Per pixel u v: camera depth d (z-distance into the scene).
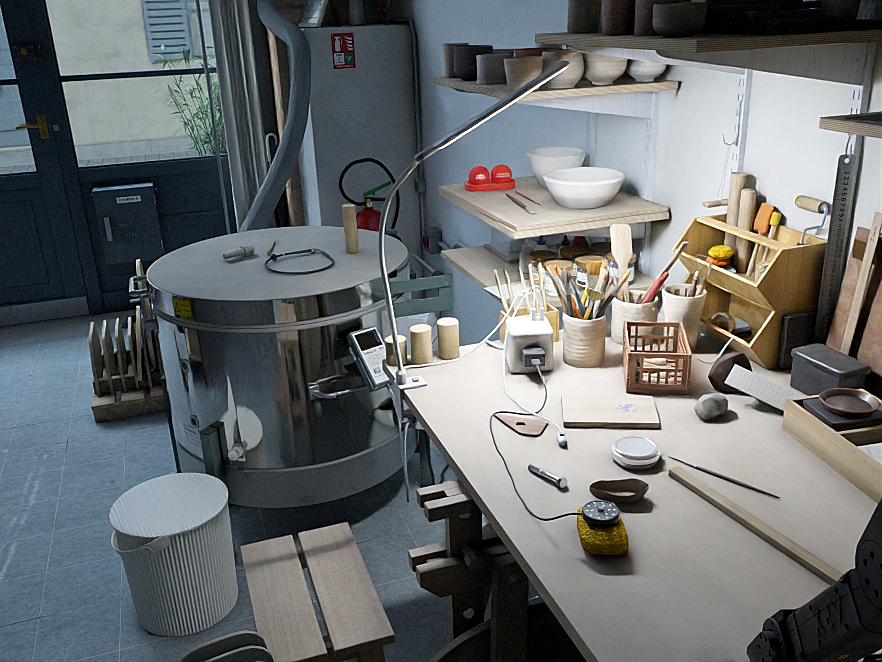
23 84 4.154
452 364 1.752
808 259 1.605
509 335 1.668
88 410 3.523
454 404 1.576
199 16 3.944
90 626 2.268
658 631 0.992
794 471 1.312
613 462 1.358
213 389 2.324
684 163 2.034
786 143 1.694
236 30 4.150
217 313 2.221
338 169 4.002
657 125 2.118
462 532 1.361
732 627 0.993
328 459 2.408
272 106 4.586
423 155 1.500
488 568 1.375
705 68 1.721
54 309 4.571
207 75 4.045
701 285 1.701
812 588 1.053
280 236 2.803
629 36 1.414
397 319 2.445
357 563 1.685
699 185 1.990
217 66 4.172
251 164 4.374
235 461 2.396
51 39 4.140
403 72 3.946
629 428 1.463
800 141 1.656
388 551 2.533
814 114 1.610
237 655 1.286
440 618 2.248
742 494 1.257
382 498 2.809
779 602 1.031
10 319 4.513
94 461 3.114
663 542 1.153
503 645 1.372
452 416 1.530
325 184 4.006
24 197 4.345
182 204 4.628
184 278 2.394
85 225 4.477
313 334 2.259
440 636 2.184
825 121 1.314
